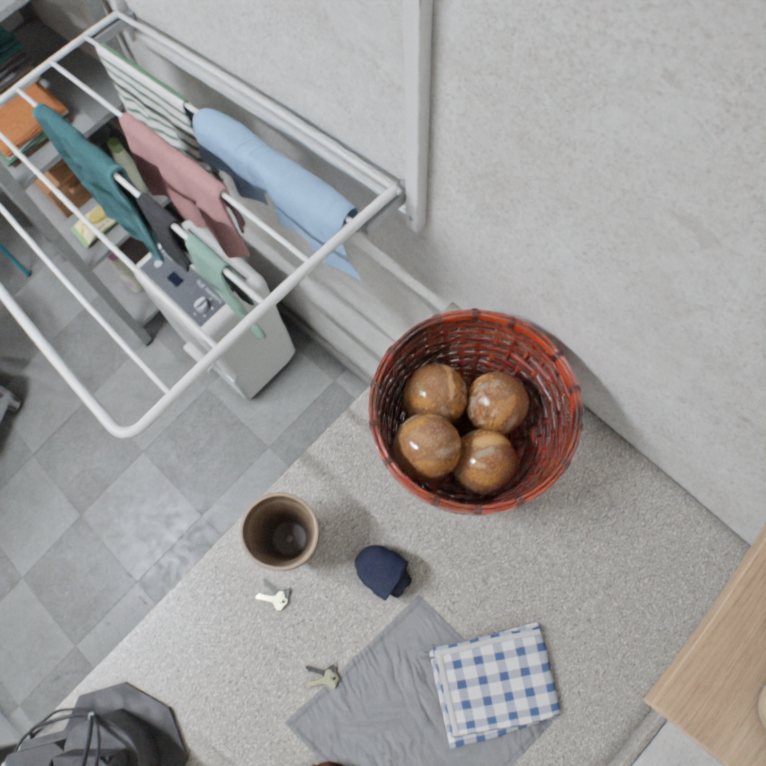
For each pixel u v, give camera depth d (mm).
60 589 1786
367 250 1183
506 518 948
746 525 879
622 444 981
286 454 1922
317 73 812
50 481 1912
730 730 408
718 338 635
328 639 893
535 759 817
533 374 956
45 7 1423
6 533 1852
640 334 744
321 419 1958
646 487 954
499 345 962
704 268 575
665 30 408
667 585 898
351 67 746
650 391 823
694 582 897
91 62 1387
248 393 1911
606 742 820
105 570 1807
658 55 431
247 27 836
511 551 929
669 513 938
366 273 1281
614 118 518
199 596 920
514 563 923
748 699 416
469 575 919
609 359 843
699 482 900
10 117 1275
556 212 688
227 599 917
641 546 922
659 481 956
